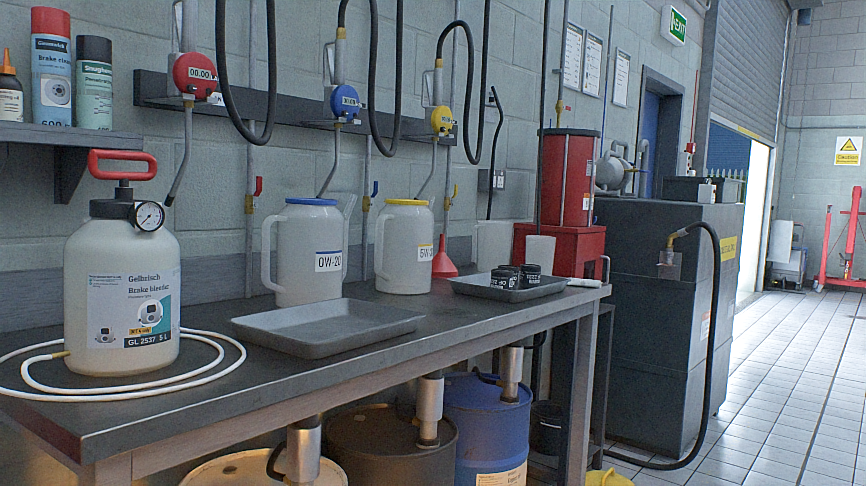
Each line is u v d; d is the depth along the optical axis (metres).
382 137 2.053
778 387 4.193
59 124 1.183
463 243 2.464
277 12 1.670
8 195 1.206
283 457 1.570
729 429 3.400
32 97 1.174
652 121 4.716
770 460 3.027
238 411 0.950
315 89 1.805
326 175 1.873
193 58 1.294
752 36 6.287
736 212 3.383
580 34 3.184
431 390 1.641
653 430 2.959
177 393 0.926
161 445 0.887
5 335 1.185
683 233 2.766
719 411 3.673
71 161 1.244
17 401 0.880
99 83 1.235
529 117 2.851
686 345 2.849
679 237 2.844
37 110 1.169
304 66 1.764
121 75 1.357
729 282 3.418
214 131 1.554
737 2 5.644
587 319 2.179
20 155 1.216
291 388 1.032
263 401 0.987
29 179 1.233
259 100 1.616
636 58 3.883
